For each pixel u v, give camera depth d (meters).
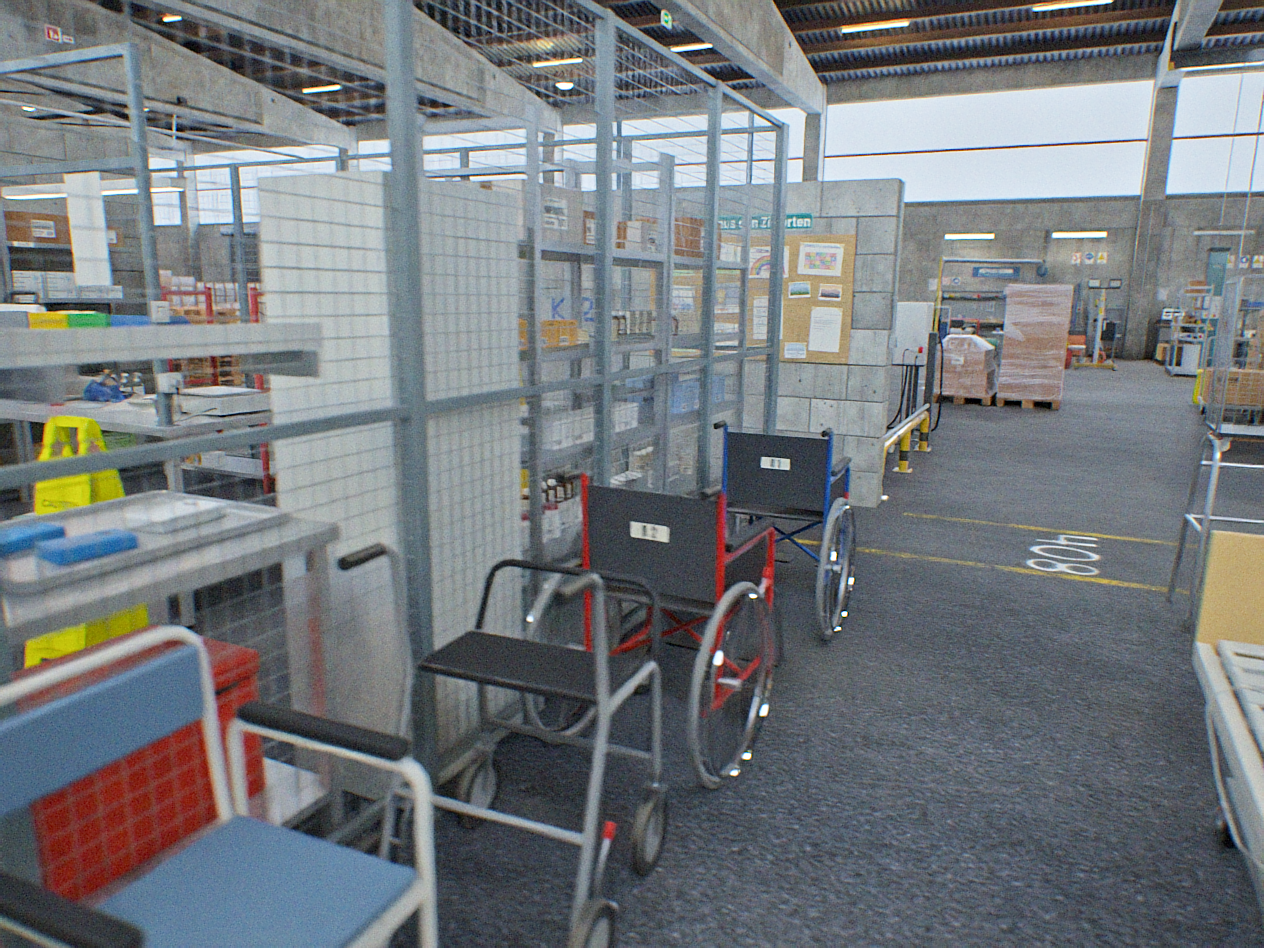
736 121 26.648
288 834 1.548
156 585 1.654
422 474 2.288
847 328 6.039
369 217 2.187
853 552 3.987
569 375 3.978
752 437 3.782
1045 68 22.881
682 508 2.579
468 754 2.745
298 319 2.347
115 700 1.414
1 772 1.260
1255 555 2.466
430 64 23.226
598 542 2.744
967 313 24.688
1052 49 21.690
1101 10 20.026
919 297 25.194
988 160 23.925
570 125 28.944
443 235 2.303
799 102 23.688
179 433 3.636
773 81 21.426
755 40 20.062
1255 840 2.117
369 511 2.156
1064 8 20.087
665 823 2.306
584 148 28.925
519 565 2.305
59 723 1.332
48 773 1.324
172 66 26.024
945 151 24.267
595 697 1.904
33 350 1.462
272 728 1.557
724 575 2.603
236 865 1.463
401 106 2.090
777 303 4.960
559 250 2.928
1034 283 23.900
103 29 24.106
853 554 3.990
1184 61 18.449
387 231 2.189
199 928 1.318
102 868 1.850
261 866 1.461
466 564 2.634
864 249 5.913
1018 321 11.980
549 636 3.362
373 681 2.466
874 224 5.858
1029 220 23.626
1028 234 23.726
